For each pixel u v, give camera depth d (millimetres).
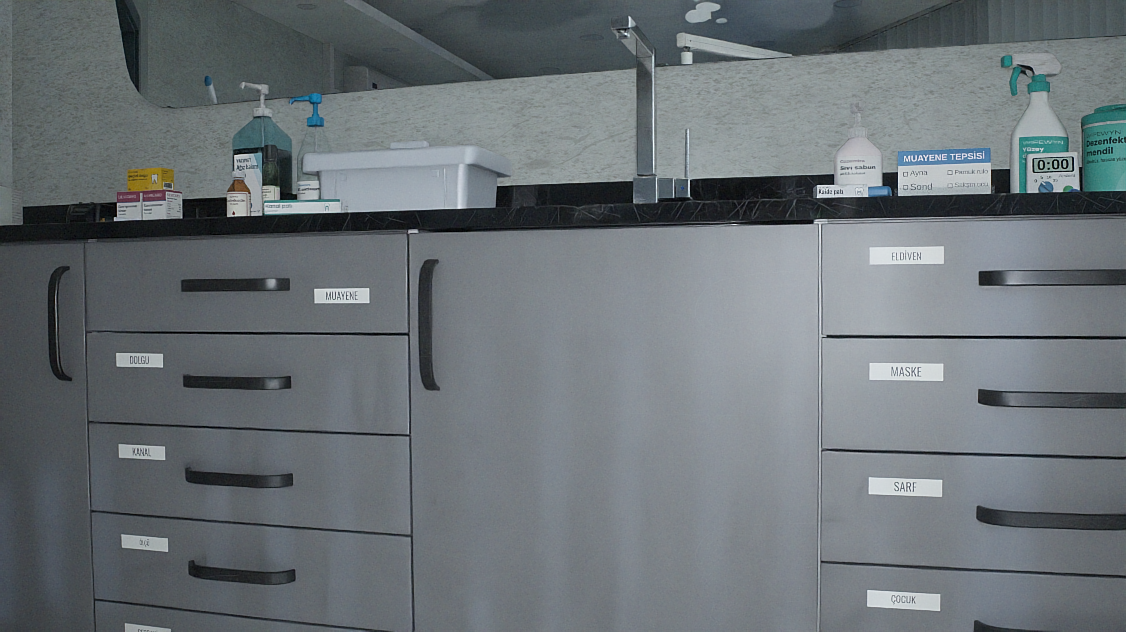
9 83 2272
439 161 1708
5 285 1676
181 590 1594
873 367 1293
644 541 1383
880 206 1266
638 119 1765
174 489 1592
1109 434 1217
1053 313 1231
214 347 1563
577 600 1412
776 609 1336
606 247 1386
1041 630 1244
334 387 1507
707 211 1326
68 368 1644
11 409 1680
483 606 1451
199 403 1574
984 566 1261
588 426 1400
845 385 1303
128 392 1611
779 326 1325
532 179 1935
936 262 1268
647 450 1378
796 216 1295
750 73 1815
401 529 1483
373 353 1488
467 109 1967
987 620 1262
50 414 1657
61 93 2237
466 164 1725
